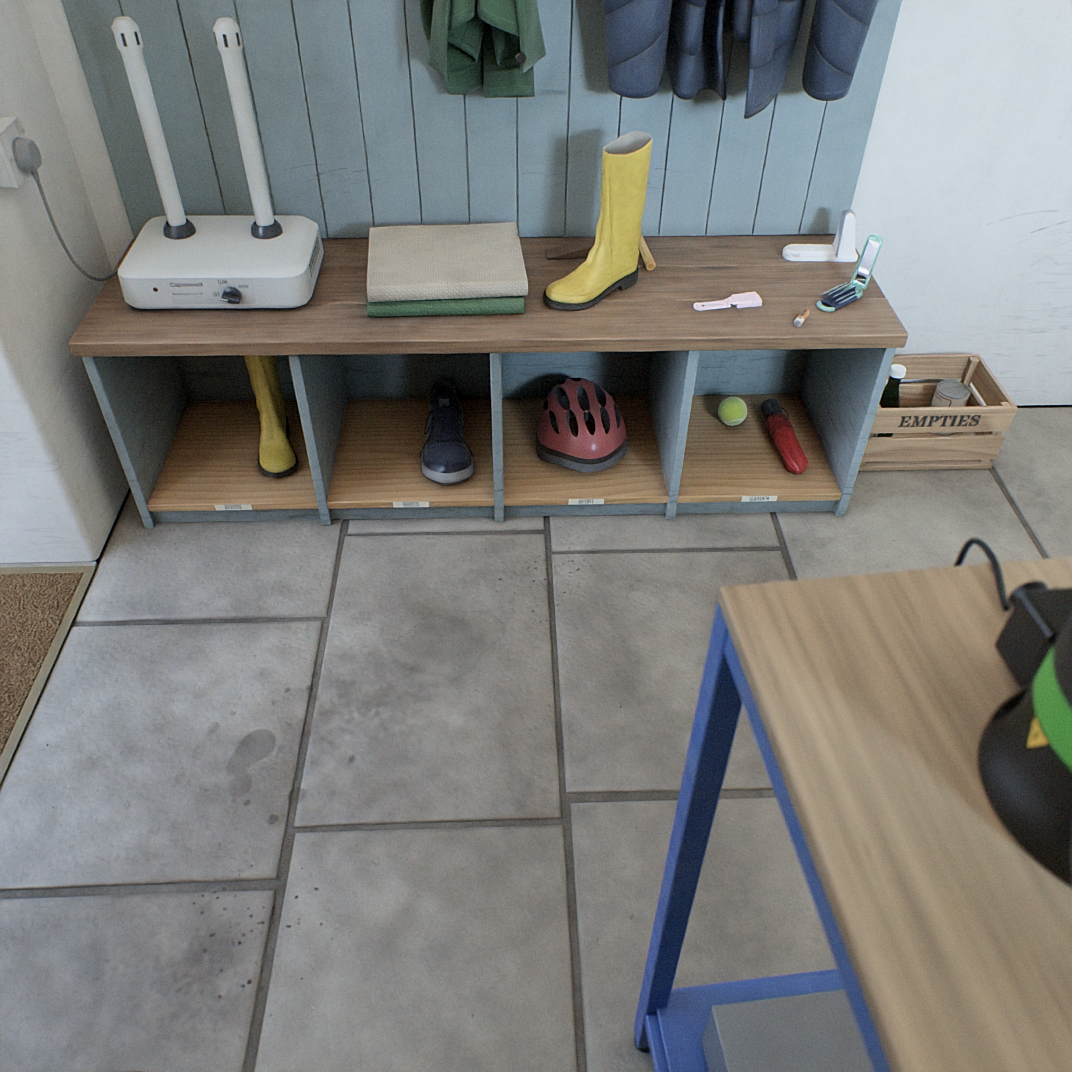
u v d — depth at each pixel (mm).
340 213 1963
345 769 1584
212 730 1639
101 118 1823
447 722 1655
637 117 1854
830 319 1775
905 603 689
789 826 597
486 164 1905
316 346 1710
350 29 1733
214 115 1825
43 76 1764
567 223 1994
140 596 1870
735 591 697
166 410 2098
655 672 1741
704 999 1174
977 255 2095
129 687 1706
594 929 1389
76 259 1877
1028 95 1870
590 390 2063
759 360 2227
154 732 1635
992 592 698
